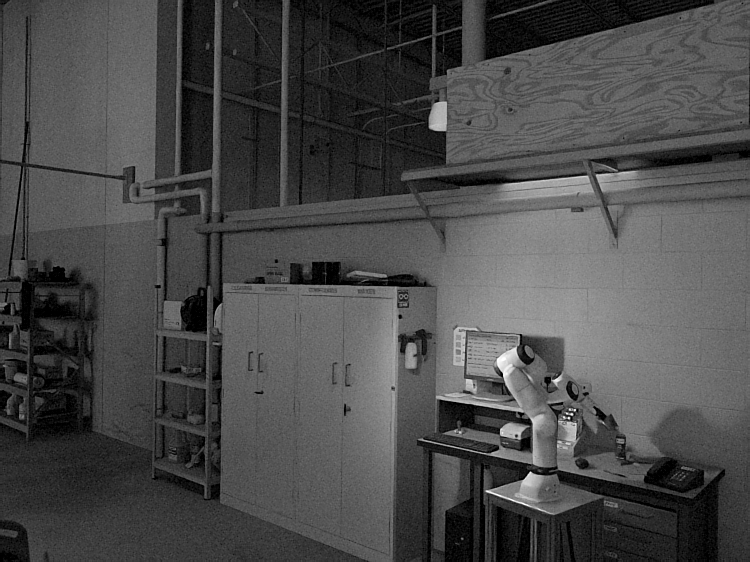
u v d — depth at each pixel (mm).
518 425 3598
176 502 5249
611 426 3388
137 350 7020
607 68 3249
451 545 3705
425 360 4319
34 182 8875
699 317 3330
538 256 3927
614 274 3622
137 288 7036
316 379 4531
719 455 3263
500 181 4308
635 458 3388
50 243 8513
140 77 7045
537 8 9648
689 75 2996
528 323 3965
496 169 3611
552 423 2885
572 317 3780
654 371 3474
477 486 3510
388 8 9630
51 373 7716
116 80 7395
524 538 3904
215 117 5961
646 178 3512
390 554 4074
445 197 4383
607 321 3645
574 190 3781
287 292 4742
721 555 3251
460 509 3754
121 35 7331
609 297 3639
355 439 4282
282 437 4760
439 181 4311
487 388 3984
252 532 4646
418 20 10149
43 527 4687
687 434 3362
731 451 3227
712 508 3220
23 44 9182
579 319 3752
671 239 3425
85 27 7921
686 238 3376
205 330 5476
